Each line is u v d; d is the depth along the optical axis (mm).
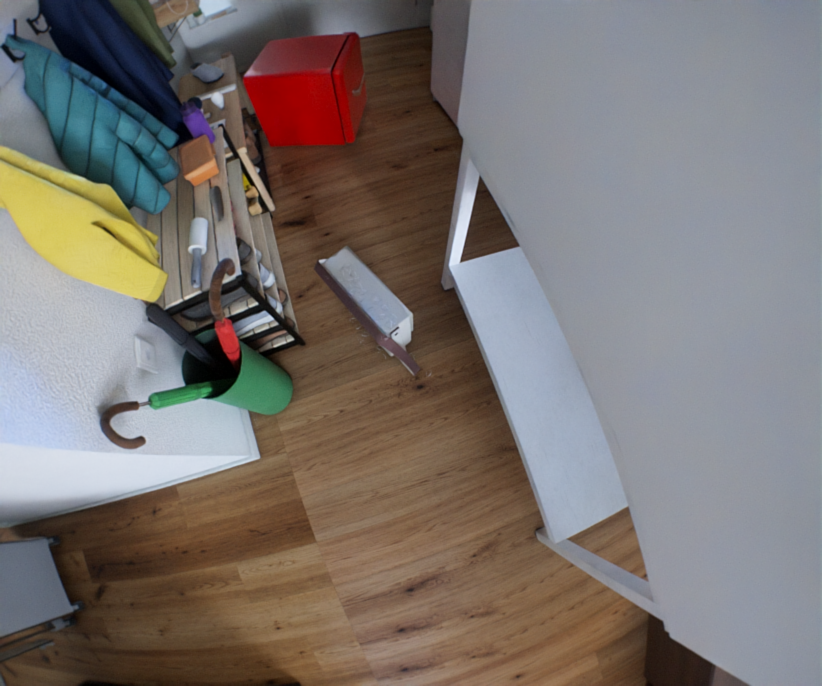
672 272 323
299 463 1343
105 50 608
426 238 1614
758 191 187
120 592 1149
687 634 364
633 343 429
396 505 1293
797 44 93
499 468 1323
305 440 1369
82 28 505
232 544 1246
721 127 195
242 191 1195
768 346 221
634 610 1112
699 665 634
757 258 211
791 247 174
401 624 1152
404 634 1139
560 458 1107
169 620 1126
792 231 168
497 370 1197
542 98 416
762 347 229
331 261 1247
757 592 234
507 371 1196
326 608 1173
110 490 1042
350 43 1407
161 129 809
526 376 1189
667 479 411
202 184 993
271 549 1243
